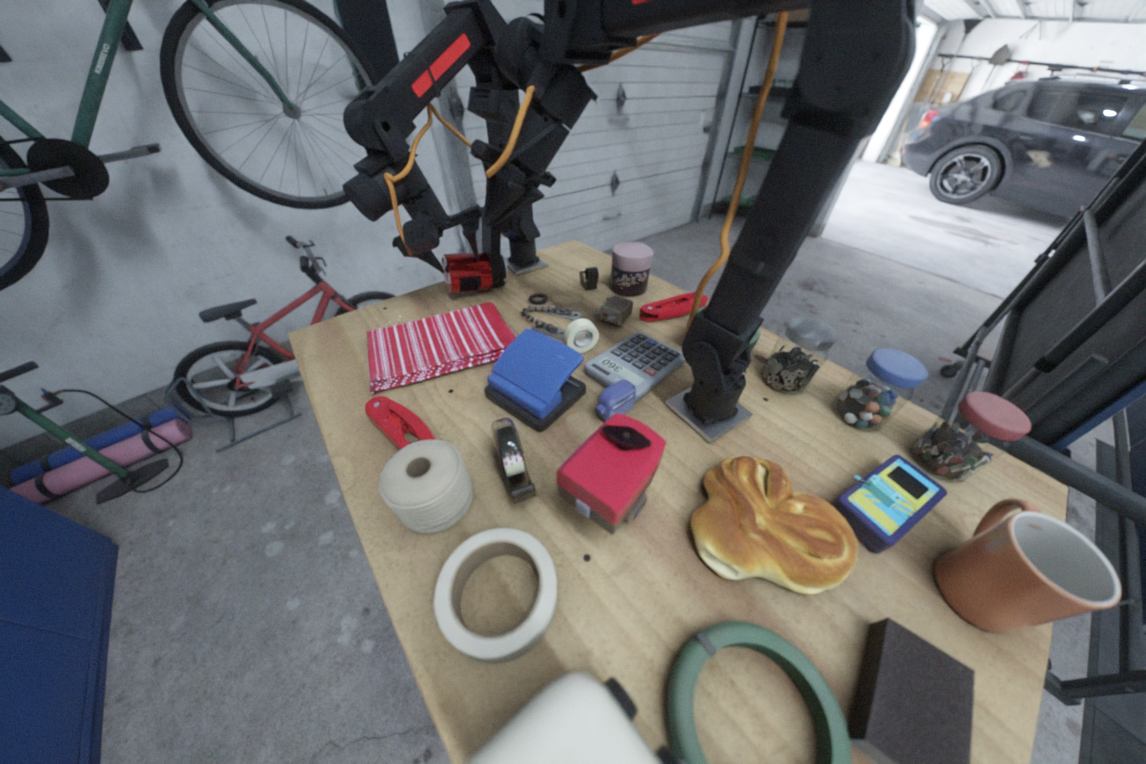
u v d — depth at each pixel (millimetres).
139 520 1216
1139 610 712
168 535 1180
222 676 894
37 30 871
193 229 1360
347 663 931
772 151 2991
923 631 286
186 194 1290
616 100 2204
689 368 549
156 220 1273
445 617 273
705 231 3337
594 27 290
